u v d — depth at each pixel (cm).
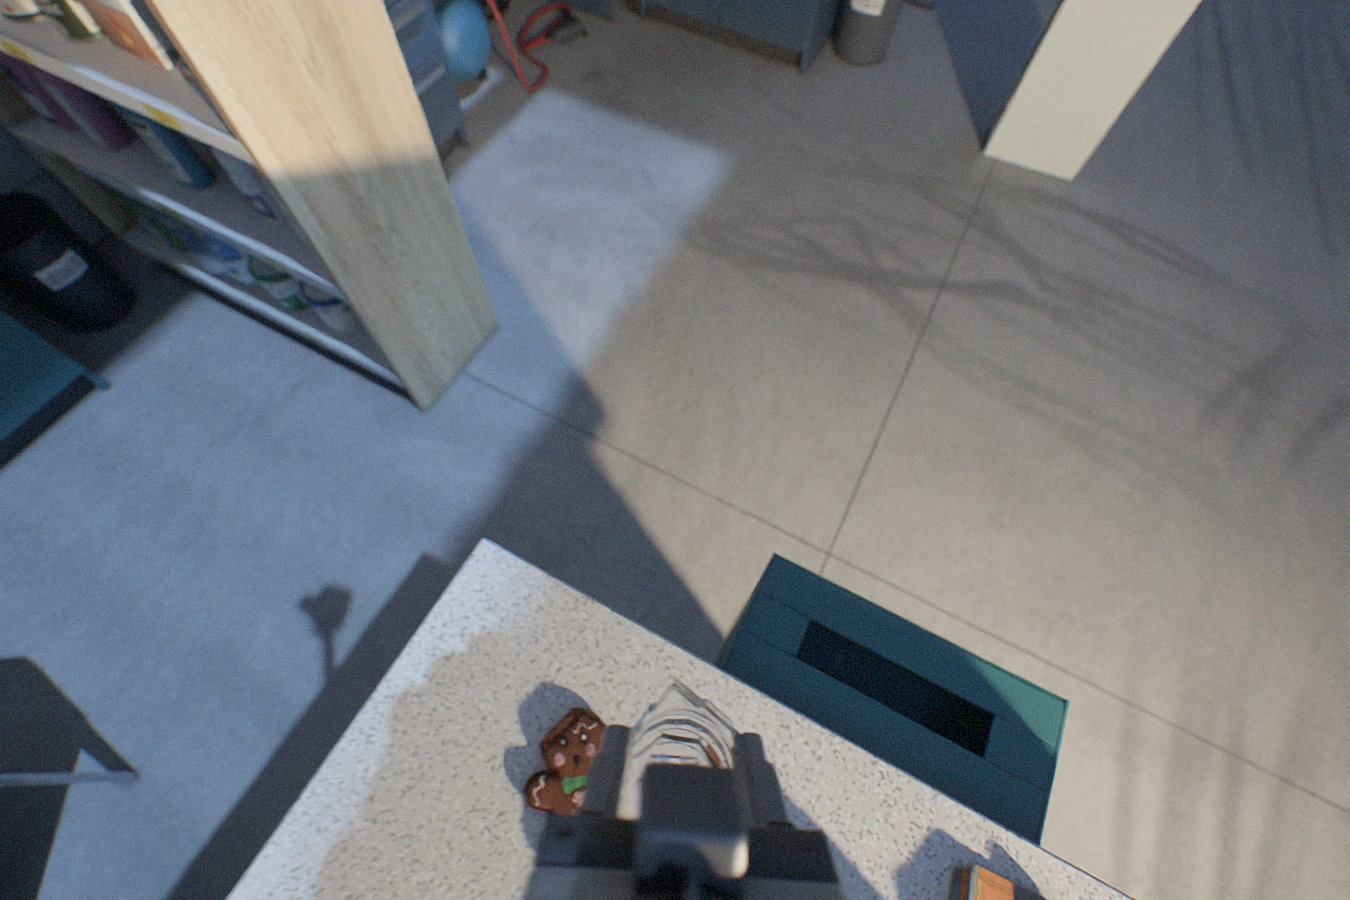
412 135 117.9
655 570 143.6
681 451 158.2
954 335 178.1
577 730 44.1
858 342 175.9
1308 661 138.4
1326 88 239.3
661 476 154.7
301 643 133.9
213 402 160.8
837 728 51.5
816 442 160.5
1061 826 122.2
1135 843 121.2
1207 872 119.3
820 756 44.2
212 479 150.8
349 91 102.1
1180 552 149.4
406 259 130.8
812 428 162.4
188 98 97.2
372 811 41.9
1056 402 168.4
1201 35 253.9
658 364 170.4
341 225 112.2
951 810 42.9
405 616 137.1
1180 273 191.9
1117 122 225.8
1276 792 126.0
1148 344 178.6
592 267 186.0
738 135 216.2
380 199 117.6
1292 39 254.5
